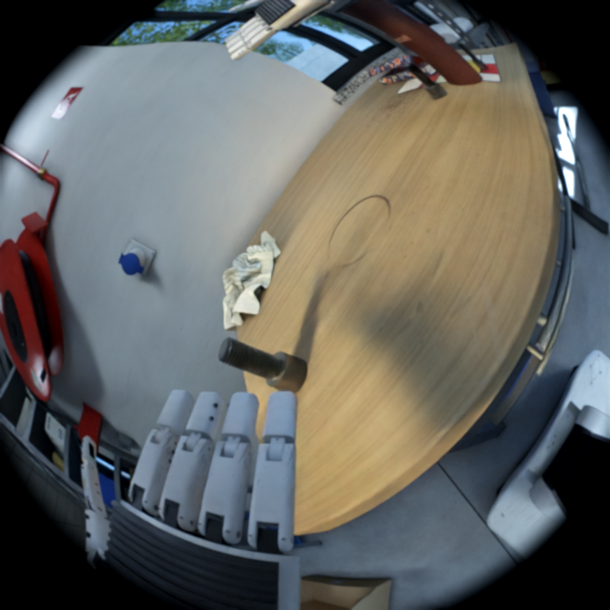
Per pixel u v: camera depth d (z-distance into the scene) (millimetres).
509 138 91
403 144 218
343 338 176
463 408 85
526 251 81
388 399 122
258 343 293
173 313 618
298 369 188
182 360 679
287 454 86
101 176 394
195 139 462
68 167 299
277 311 287
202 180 515
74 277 461
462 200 130
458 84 150
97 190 406
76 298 484
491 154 111
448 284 121
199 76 366
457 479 585
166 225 528
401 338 134
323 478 125
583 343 288
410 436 100
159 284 577
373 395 132
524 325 77
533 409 462
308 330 218
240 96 442
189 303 624
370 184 240
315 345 199
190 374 705
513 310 81
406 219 172
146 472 68
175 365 677
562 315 147
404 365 124
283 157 551
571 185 312
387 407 120
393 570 332
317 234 291
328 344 187
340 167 337
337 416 145
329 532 836
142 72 248
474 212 119
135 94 304
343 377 158
